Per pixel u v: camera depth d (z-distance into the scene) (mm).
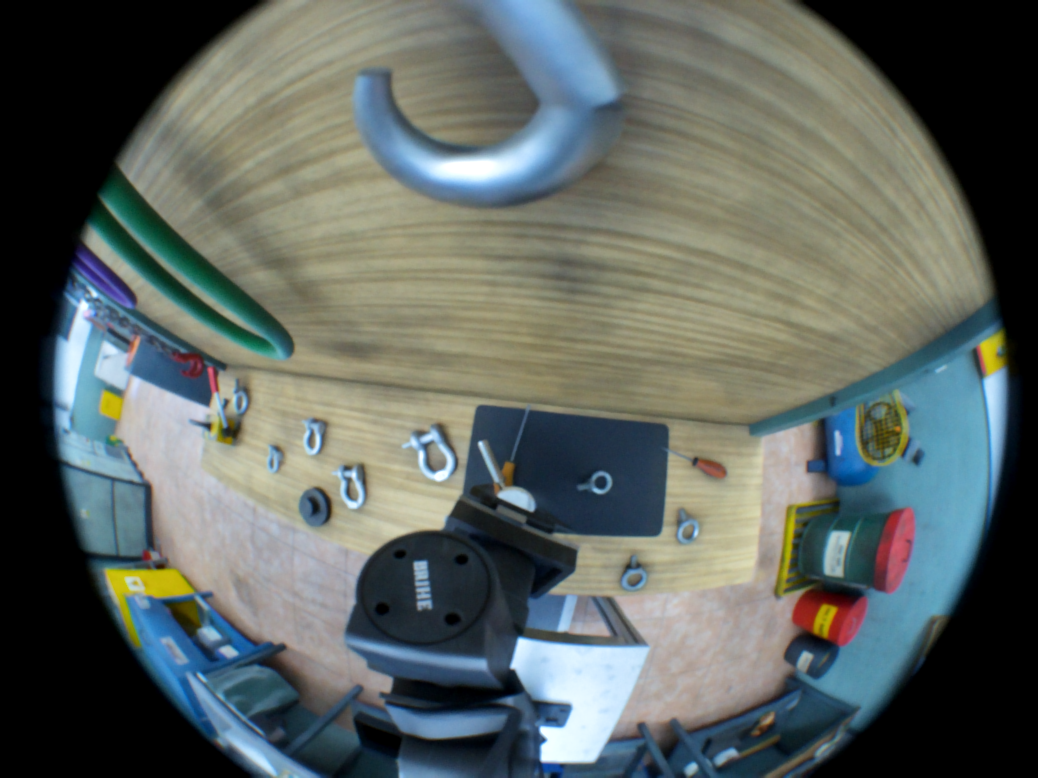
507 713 70
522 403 508
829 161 53
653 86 60
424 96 72
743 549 416
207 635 557
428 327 278
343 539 433
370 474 471
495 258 176
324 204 125
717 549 421
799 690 566
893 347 138
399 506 455
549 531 211
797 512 1110
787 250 114
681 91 59
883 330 128
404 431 495
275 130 66
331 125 76
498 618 92
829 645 597
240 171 80
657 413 479
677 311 201
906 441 566
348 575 1133
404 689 83
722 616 1034
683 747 572
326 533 435
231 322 193
